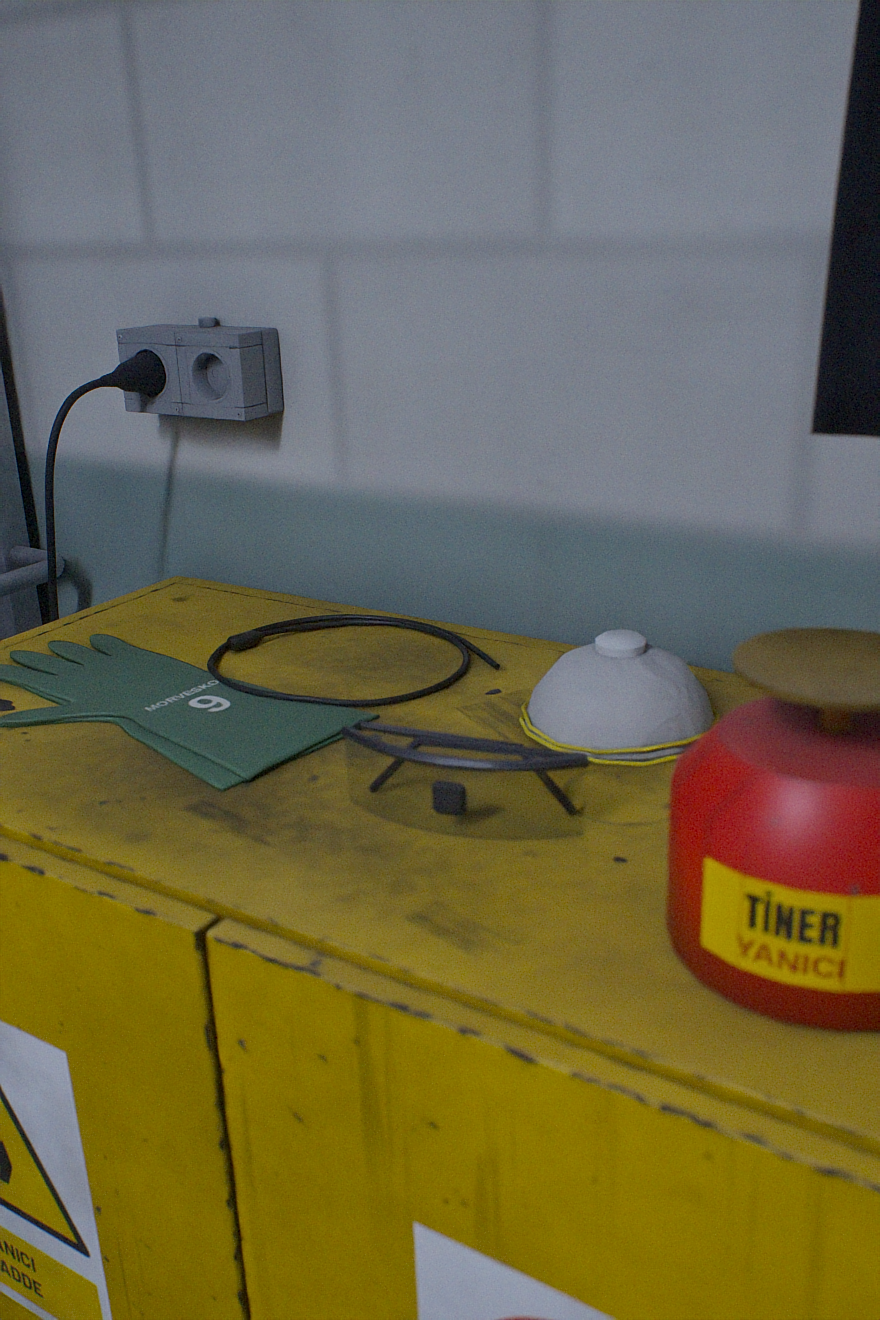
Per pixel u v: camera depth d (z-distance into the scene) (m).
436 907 0.625
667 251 0.850
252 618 1.068
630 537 0.936
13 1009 0.750
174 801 0.745
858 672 0.538
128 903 0.650
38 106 1.126
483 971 0.573
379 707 0.872
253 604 1.104
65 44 1.085
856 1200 0.454
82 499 1.265
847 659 0.552
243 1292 0.713
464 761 0.674
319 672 0.940
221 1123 0.669
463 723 0.840
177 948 0.637
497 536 1.001
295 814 0.725
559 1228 0.547
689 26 0.795
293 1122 0.630
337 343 1.027
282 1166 0.648
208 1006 0.642
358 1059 0.585
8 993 0.747
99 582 1.293
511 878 0.649
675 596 0.931
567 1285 0.556
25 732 0.851
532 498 0.972
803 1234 0.473
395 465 1.035
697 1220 0.500
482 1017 0.549
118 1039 0.696
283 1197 0.656
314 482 1.089
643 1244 0.521
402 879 0.650
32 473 1.296
